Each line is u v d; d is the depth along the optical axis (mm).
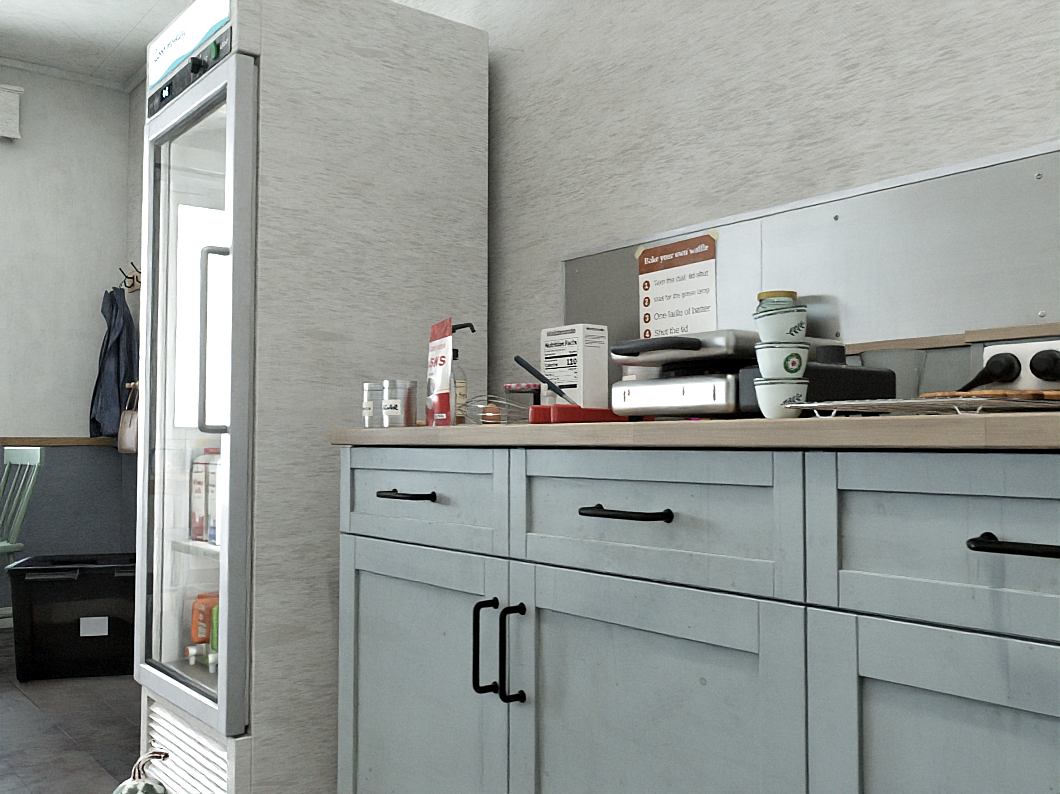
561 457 1402
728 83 1917
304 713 2109
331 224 2187
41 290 4803
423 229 2334
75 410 4879
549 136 2351
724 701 1166
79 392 4893
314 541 2137
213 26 2170
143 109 4894
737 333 1283
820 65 1751
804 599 1073
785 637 1090
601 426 1316
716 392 1290
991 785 914
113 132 5035
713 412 1306
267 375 2084
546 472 1428
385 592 1795
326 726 2139
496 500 1521
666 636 1243
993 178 1494
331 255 2184
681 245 1996
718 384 1288
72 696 3401
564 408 1460
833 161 1724
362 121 2243
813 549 1065
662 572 1241
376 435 1793
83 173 4939
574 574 1373
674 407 1350
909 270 1600
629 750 1289
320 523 2147
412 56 2331
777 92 1824
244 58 2077
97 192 4977
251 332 2078
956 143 1547
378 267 2256
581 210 2251
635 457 1284
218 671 2042
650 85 2087
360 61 2245
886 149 1643
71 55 4685
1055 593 874
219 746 2125
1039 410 1225
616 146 2165
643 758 1268
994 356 1316
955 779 941
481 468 1556
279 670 2078
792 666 1082
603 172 2196
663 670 1245
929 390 1458
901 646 981
